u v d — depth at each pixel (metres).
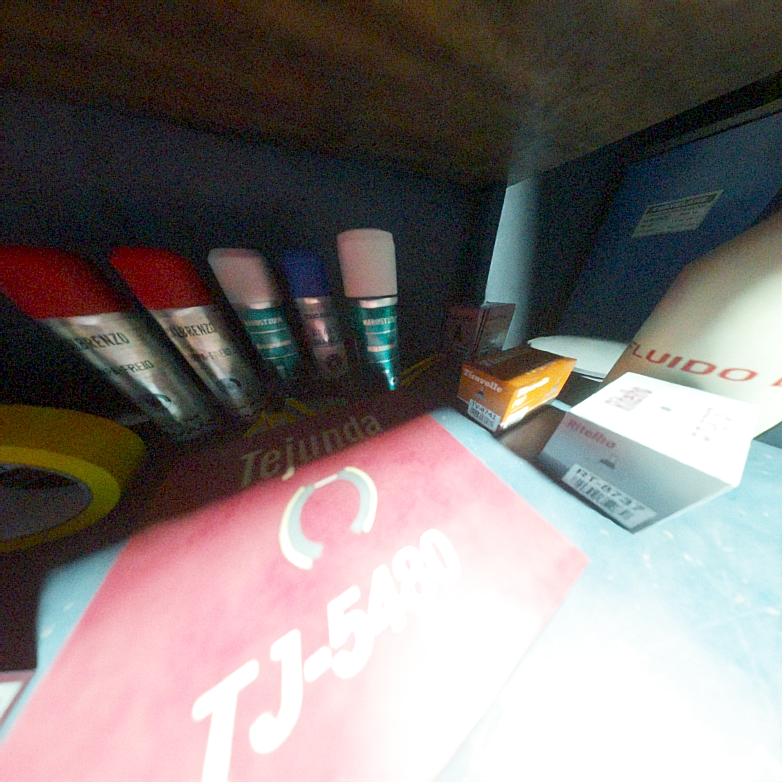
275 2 0.111
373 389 0.237
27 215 0.182
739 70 0.164
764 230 0.139
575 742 0.077
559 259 0.613
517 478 0.176
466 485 0.117
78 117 0.172
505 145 0.246
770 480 0.164
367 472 0.128
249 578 0.085
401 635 0.069
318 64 0.143
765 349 0.140
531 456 0.196
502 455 0.199
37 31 0.118
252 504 0.113
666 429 0.124
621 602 0.108
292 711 0.058
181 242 0.233
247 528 0.102
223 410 0.295
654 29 0.133
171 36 0.123
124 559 0.093
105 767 0.052
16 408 0.133
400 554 0.089
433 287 0.437
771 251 0.131
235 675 0.064
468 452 0.139
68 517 0.147
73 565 0.134
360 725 0.056
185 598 0.080
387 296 0.180
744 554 0.124
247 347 0.320
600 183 0.534
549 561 0.085
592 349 0.472
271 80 0.153
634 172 0.509
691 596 0.109
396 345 0.216
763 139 0.374
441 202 0.356
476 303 0.374
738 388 0.155
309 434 0.163
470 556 0.088
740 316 0.143
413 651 0.066
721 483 0.096
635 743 0.076
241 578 0.085
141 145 0.192
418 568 0.085
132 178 0.198
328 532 0.099
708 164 0.425
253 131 0.203
